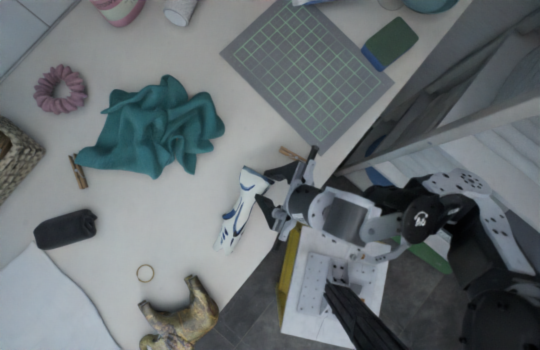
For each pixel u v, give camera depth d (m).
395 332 1.400
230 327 1.391
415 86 1.072
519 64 0.614
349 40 0.583
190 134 0.521
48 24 0.572
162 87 0.499
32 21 0.544
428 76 0.986
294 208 0.397
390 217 0.330
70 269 0.536
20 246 0.539
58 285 0.530
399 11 0.594
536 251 0.821
